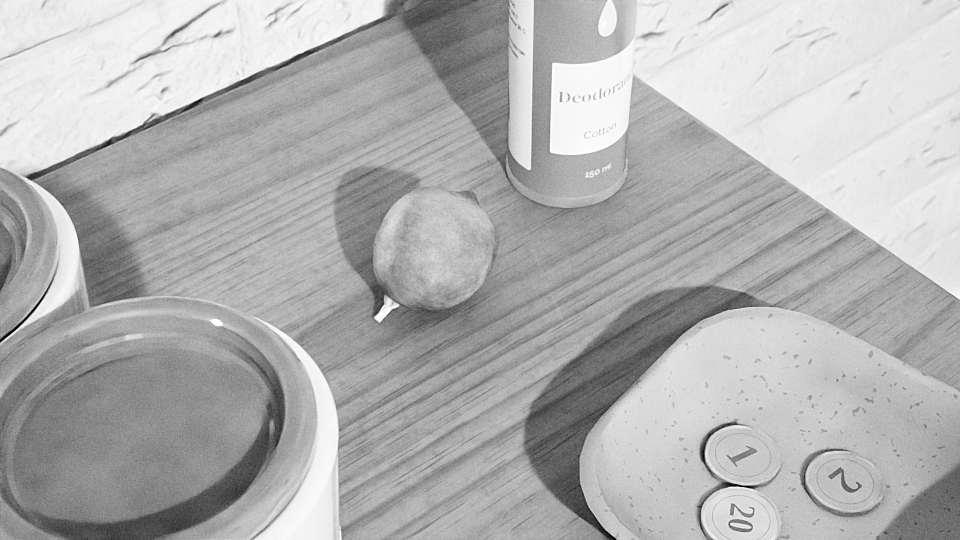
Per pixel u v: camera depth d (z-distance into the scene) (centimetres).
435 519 46.8
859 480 46.7
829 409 48.8
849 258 55.0
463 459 48.5
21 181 37.0
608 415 46.4
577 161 55.6
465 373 51.1
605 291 53.9
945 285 130.7
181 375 33.3
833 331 48.9
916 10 99.6
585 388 50.6
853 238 55.8
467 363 51.5
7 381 32.2
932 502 46.0
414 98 62.1
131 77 60.8
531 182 56.9
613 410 46.5
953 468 46.5
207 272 54.8
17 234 36.6
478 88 62.5
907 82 104.7
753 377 49.5
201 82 63.4
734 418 48.8
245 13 63.0
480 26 65.7
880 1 96.0
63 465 31.5
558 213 56.9
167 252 55.6
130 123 62.2
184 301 33.9
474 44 64.8
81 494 31.0
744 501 46.2
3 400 32.1
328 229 56.4
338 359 51.6
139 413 32.6
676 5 82.1
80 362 33.5
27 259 34.9
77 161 59.5
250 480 31.2
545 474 48.0
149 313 33.7
